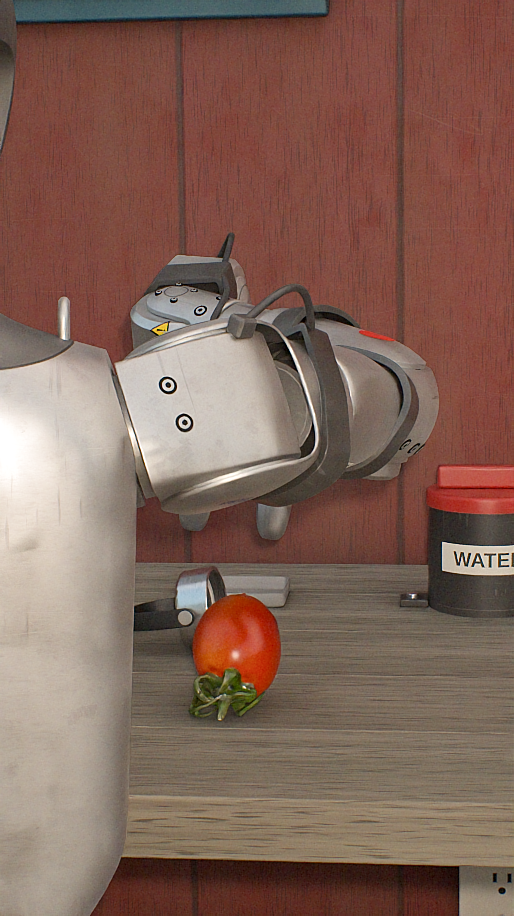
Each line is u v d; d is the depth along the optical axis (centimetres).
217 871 153.6
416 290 144.0
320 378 77.5
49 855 70.5
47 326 147.8
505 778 89.8
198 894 154.1
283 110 142.9
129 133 144.6
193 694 106.5
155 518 149.3
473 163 142.0
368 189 143.2
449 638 119.8
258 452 72.6
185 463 71.1
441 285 143.7
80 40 143.8
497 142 141.5
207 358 72.6
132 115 144.3
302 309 93.0
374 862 87.1
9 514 67.6
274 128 143.2
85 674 69.4
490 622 124.3
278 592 134.3
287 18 141.8
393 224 143.4
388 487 146.8
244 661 100.8
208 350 72.7
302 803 87.0
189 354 72.4
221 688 99.9
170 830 88.0
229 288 97.9
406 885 151.9
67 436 68.0
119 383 72.9
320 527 147.9
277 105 142.9
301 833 87.3
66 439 68.0
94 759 70.3
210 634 101.7
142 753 94.8
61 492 67.9
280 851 87.5
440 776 90.3
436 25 140.6
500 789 88.1
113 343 147.4
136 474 75.4
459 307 143.9
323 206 143.8
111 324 147.2
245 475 72.4
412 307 144.3
